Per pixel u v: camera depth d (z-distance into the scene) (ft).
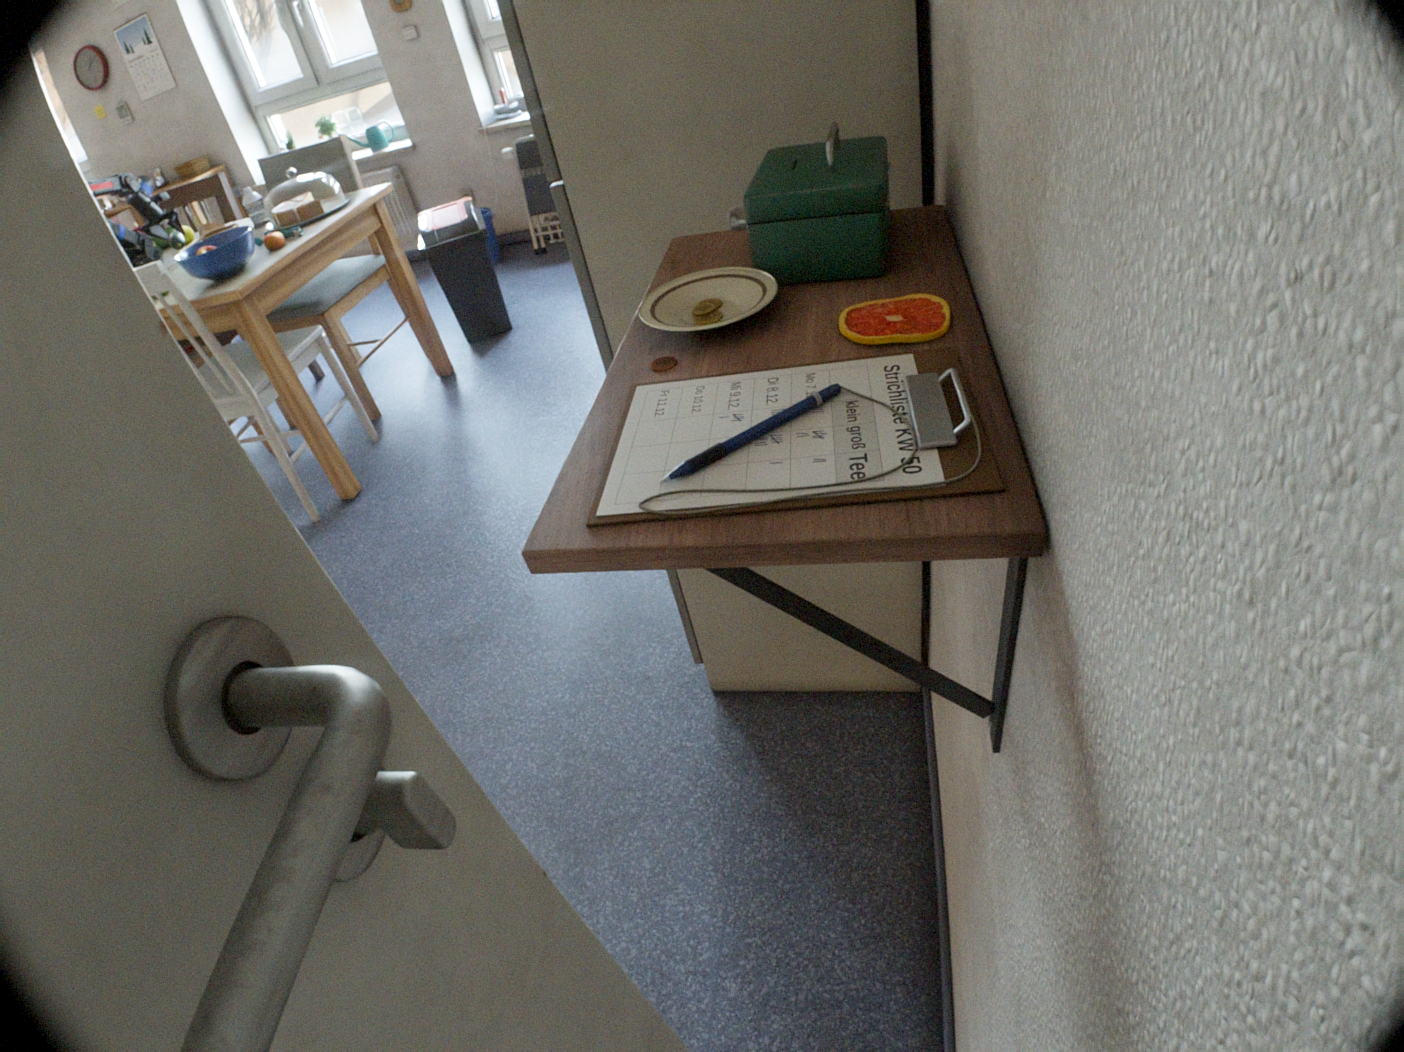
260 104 12.909
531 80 2.589
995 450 1.355
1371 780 0.369
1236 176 0.494
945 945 3.311
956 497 1.276
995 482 1.273
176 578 0.693
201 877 0.675
